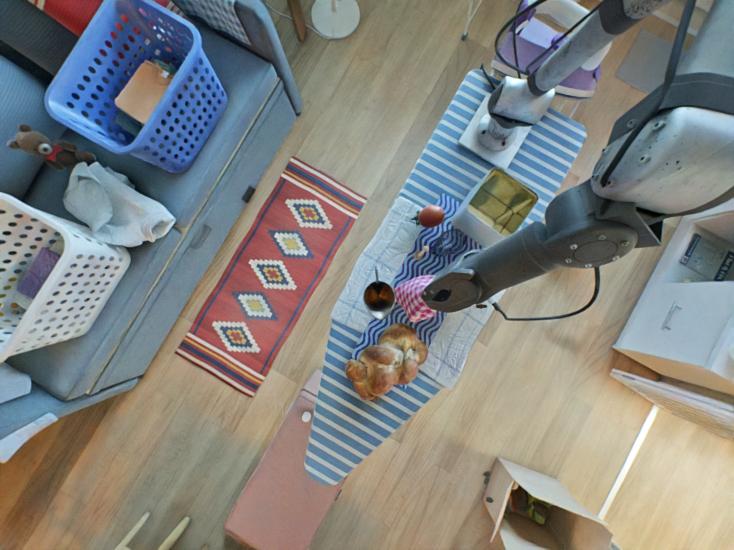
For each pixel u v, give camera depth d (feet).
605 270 5.035
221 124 3.696
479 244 2.070
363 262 2.072
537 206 2.096
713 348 3.576
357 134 5.141
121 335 3.908
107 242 3.259
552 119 2.127
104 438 4.882
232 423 4.898
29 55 3.112
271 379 4.934
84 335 3.559
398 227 2.084
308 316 4.986
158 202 3.659
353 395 2.029
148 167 3.652
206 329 4.953
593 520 4.085
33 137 3.079
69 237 2.747
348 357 2.042
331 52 5.211
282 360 4.949
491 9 5.255
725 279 4.775
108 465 4.862
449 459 4.877
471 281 1.105
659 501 4.853
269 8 5.248
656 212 0.690
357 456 2.010
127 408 4.906
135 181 3.640
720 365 3.468
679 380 4.663
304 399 3.654
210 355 4.932
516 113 1.722
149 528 4.815
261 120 4.133
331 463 2.007
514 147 2.081
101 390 4.088
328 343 2.052
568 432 4.902
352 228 5.061
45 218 2.752
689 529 4.833
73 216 3.626
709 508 4.850
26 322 2.710
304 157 5.119
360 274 2.067
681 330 4.025
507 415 4.914
